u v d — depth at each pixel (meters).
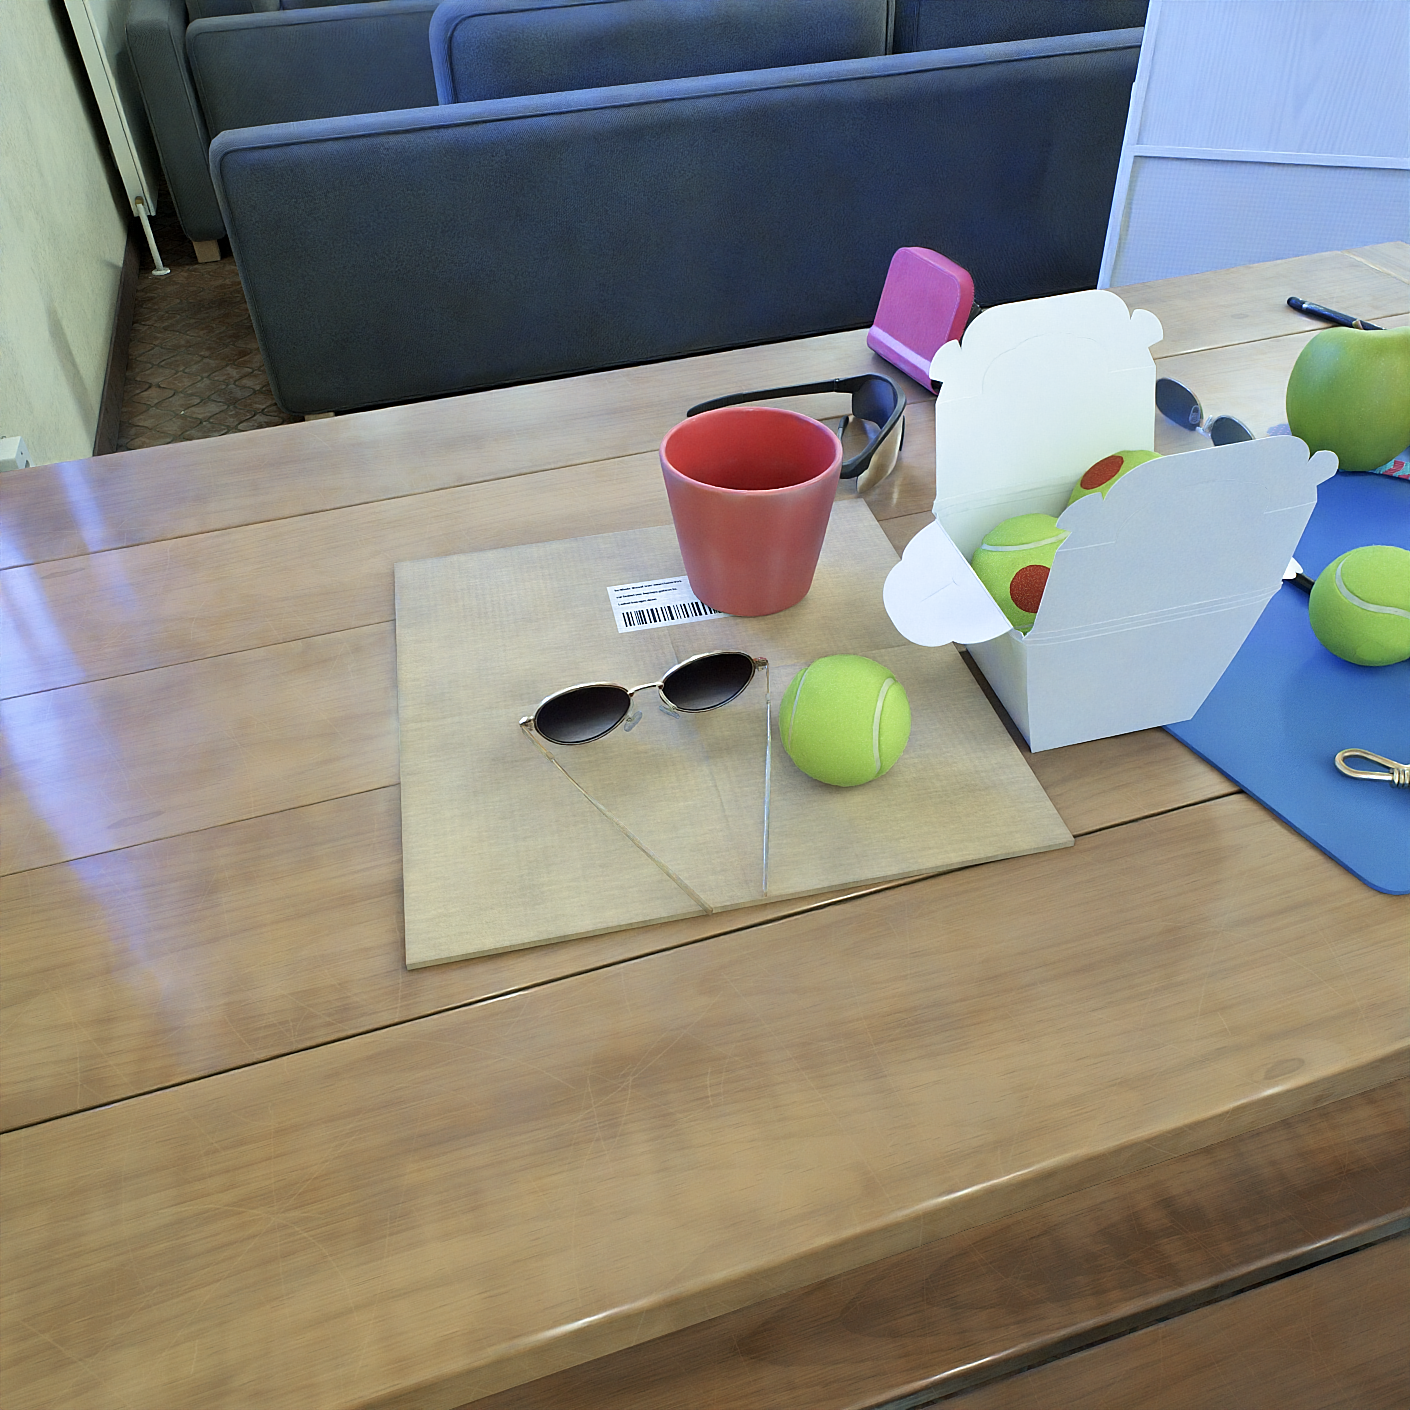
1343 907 0.560
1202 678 0.631
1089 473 0.645
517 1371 0.432
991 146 2.551
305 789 0.643
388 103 3.241
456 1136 0.485
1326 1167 0.773
